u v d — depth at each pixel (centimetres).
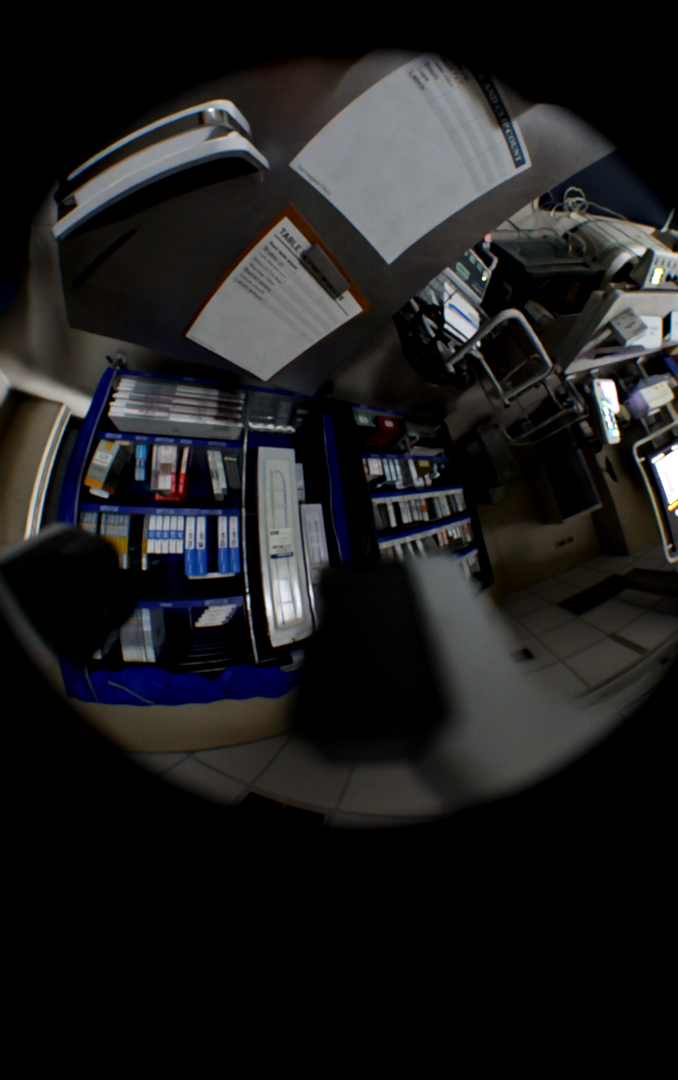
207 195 16.2
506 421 339.0
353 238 26.3
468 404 260.1
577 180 41.5
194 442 110.8
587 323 58.4
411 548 155.7
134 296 24.2
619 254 49.6
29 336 55.4
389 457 183.1
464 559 174.0
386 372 182.6
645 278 29.9
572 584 217.1
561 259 64.9
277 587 105.0
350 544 131.9
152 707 61.7
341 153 15.2
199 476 156.0
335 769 58.2
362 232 25.5
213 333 35.8
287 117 10.2
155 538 81.7
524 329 43.2
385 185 19.4
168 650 87.5
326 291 33.6
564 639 124.1
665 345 52.7
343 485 146.6
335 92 8.1
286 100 8.3
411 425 226.1
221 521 103.0
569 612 160.7
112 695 31.0
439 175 17.8
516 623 194.6
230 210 19.0
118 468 89.3
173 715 65.9
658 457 86.6
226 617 82.6
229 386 137.8
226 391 140.6
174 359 123.8
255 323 36.4
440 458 220.6
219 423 128.9
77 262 14.4
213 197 16.7
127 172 6.2
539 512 326.1
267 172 15.9
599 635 99.4
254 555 151.1
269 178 16.7
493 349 170.5
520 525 329.7
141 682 42.8
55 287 47.6
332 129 12.3
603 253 57.1
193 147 6.0
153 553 85.4
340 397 205.4
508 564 311.6
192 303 29.5
